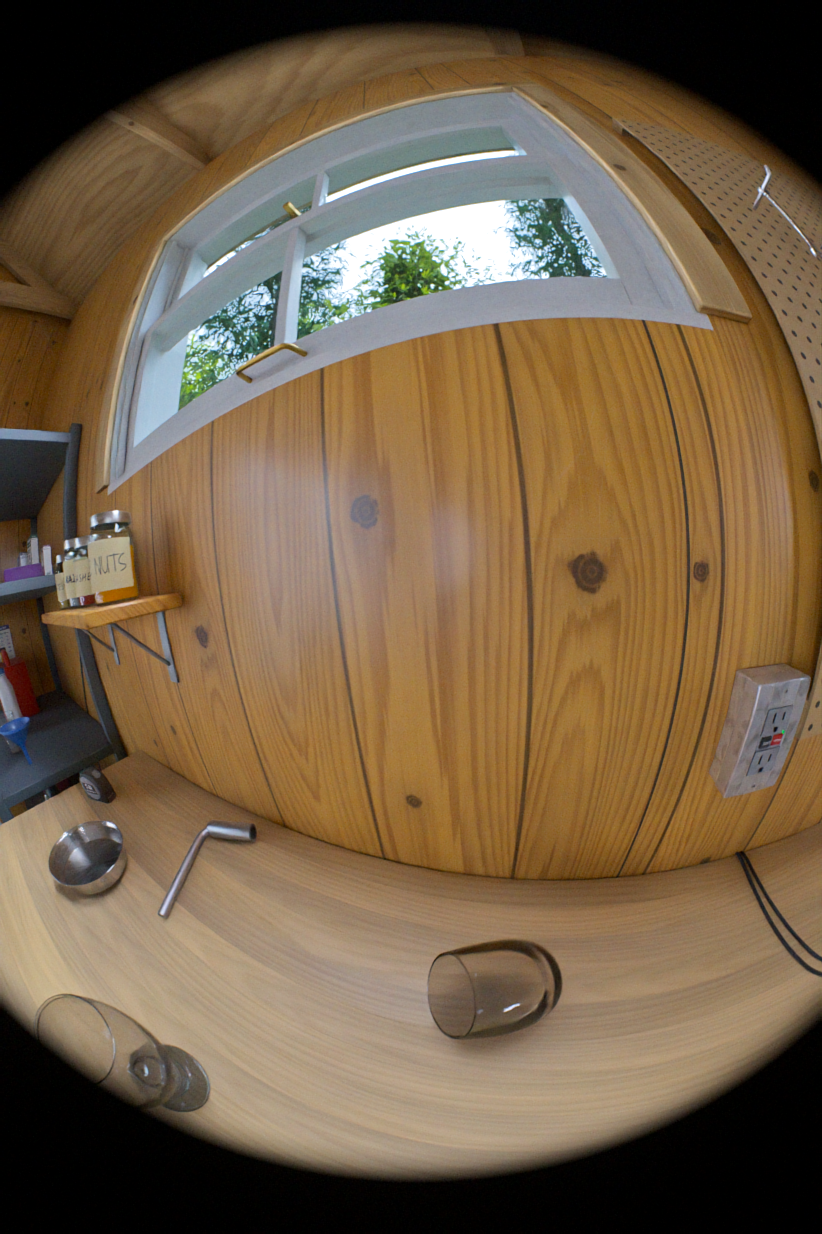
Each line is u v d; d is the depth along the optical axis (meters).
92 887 0.159
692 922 0.143
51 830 0.222
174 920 0.187
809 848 0.117
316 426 0.270
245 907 0.240
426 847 0.318
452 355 0.222
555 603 0.234
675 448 0.182
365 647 0.291
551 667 0.243
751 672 0.175
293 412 0.275
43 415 0.739
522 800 0.270
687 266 0.116
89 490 0.471
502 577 0.244
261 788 0.393
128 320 0.353
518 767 0.266
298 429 0.276
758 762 0.153
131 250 0.382
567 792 0.255
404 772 0.304
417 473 0.250
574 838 0.260
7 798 0.229
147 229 0.347
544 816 0.266
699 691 0.204
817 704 0.136
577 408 0.202
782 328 0.090
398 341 0.232
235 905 0.239
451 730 0.279
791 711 0.139
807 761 0.156
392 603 0.276
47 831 0.215
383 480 0.259
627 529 0.208
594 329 0.180
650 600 0.210
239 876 0.287
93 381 0.449
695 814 0.213
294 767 0.356
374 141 0.194
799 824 0.154
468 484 0.239
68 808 0.292
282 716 0.344
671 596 0.204
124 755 0.608
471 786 0.284
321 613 0.300
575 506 0.217
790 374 0.114
